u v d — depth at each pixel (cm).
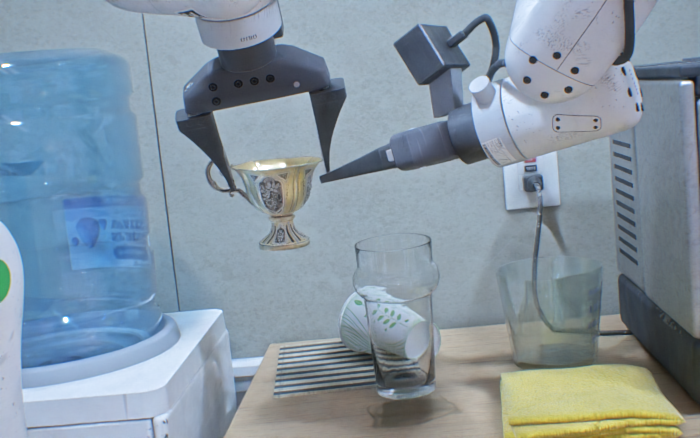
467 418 91.7
